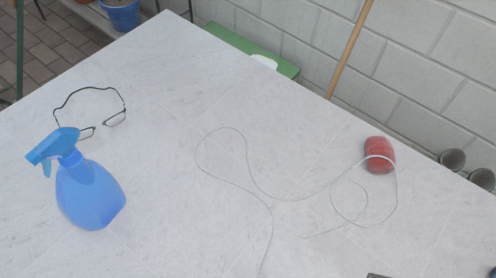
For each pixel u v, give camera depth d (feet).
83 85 2.965
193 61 3.185
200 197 2.398
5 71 6.333
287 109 2.889
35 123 2.714
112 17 5.173
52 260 2.119
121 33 5.421
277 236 2.257
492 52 3.503
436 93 4.198
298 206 2.385
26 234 2.206
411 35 3.948
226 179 2.487
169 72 3.092
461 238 2.293
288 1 4.802
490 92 3.766
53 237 2.201
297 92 3.006
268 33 5.460
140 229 2.251
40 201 2.339
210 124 2.769
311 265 2.157
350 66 4.802
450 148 4.200
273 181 2.491
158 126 2.740
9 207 2.307
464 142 4.368
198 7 6.224
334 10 4.409
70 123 2.726
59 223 2.255
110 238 2.210
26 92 6.060
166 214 2.317
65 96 2.886
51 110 2.795
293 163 2.585
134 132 2.698
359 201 2.423
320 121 2.827
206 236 2.240
